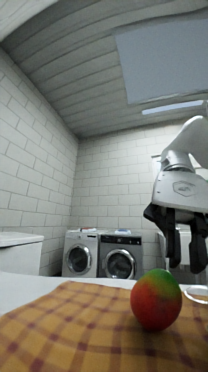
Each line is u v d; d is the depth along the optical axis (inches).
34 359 3.23
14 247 35.38
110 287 10.02
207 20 34.16
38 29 43.73
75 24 43.28
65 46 52.55
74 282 10.67
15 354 3.27
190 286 9.49
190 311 6.25
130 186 93.42
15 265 34.65
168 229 5.91
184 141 9.93
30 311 6.26
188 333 4.50
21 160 63.26
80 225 96.40
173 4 32.02
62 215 93.68
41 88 75.02
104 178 103.39
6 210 53.49
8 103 56.00
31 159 69.78
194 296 7.82
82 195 105.07
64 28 44.41
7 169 55.51
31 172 69.25
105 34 48.11
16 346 3.63
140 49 53.11
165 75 64.89
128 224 84.66
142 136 104.62
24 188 64.04
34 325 5.17
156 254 72.74
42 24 41.80
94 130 115.95
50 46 51.90
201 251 4.61
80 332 5.12
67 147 107.42
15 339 3.99
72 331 5.13
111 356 3.73
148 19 40.04
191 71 60.13
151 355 3.59
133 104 86.20
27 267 38.56
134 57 57.19
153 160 96.24
